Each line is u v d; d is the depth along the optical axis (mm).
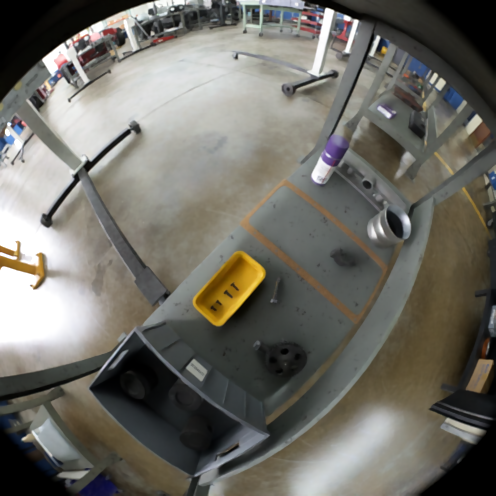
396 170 940
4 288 681
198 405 329
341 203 584
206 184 886
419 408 458
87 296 719
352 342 410
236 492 349
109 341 658
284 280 512
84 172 798
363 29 180
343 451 444
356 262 491
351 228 557
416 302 687
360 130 1046
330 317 477
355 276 510
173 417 376
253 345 460
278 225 561
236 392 383
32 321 637
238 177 896
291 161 928
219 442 322
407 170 928
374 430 471
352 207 580
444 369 518
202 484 183
